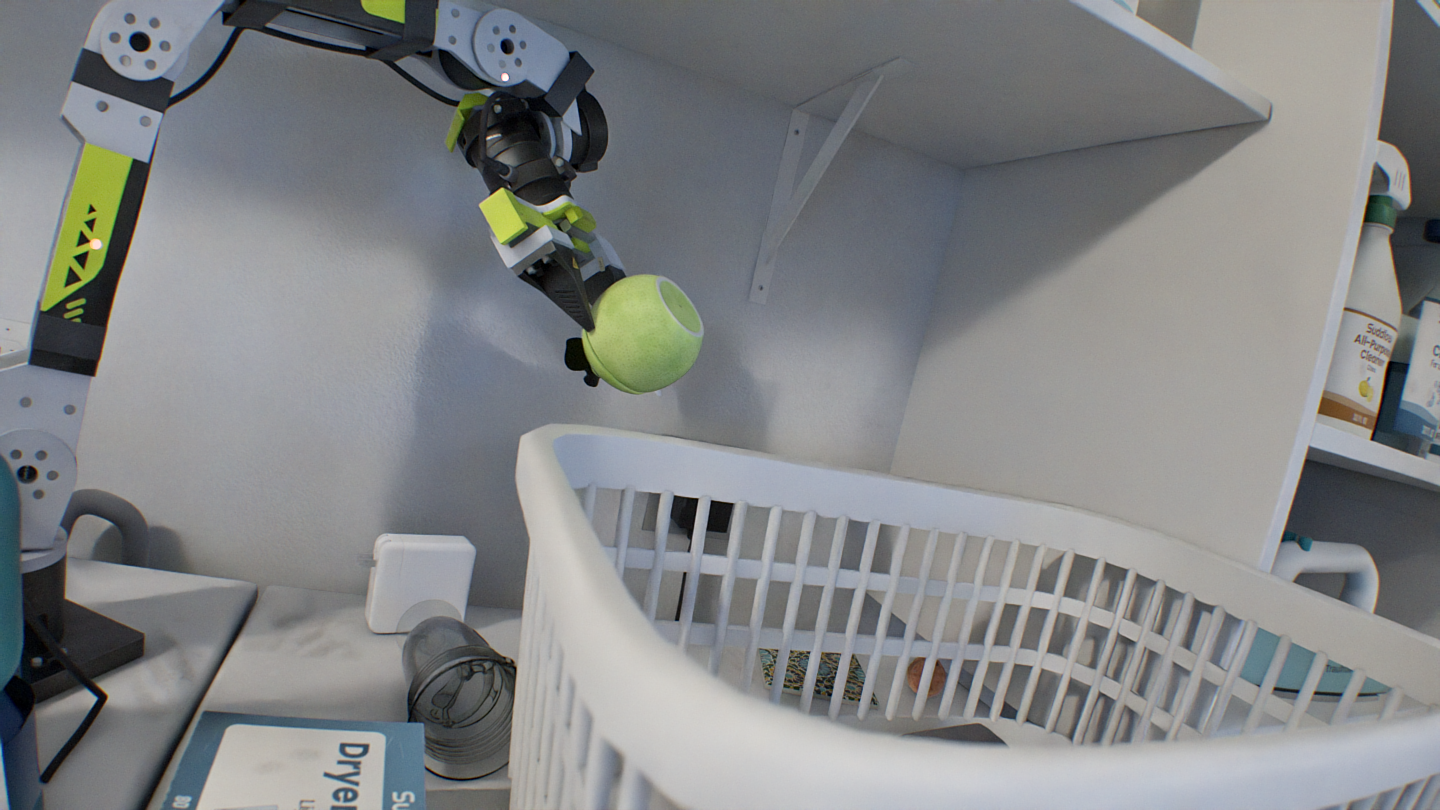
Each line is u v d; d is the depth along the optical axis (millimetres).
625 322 538
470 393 758
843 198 859
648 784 185
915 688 726
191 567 694
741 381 857
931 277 918
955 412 848
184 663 479
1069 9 466
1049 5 468
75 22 573
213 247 654
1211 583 508
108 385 641
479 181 724
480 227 732
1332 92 491
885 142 864
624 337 539
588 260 631
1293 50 523
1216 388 556
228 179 647
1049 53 538
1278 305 517
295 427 707
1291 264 511
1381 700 666
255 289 673
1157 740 547
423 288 725
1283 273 516
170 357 657
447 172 713
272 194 663
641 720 157
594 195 764
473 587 796
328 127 669
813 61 672
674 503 837
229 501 697
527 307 762
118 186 392
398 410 738
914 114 750
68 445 407
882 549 933
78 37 577
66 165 595
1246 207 551
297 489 718
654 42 713
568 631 199
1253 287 538
